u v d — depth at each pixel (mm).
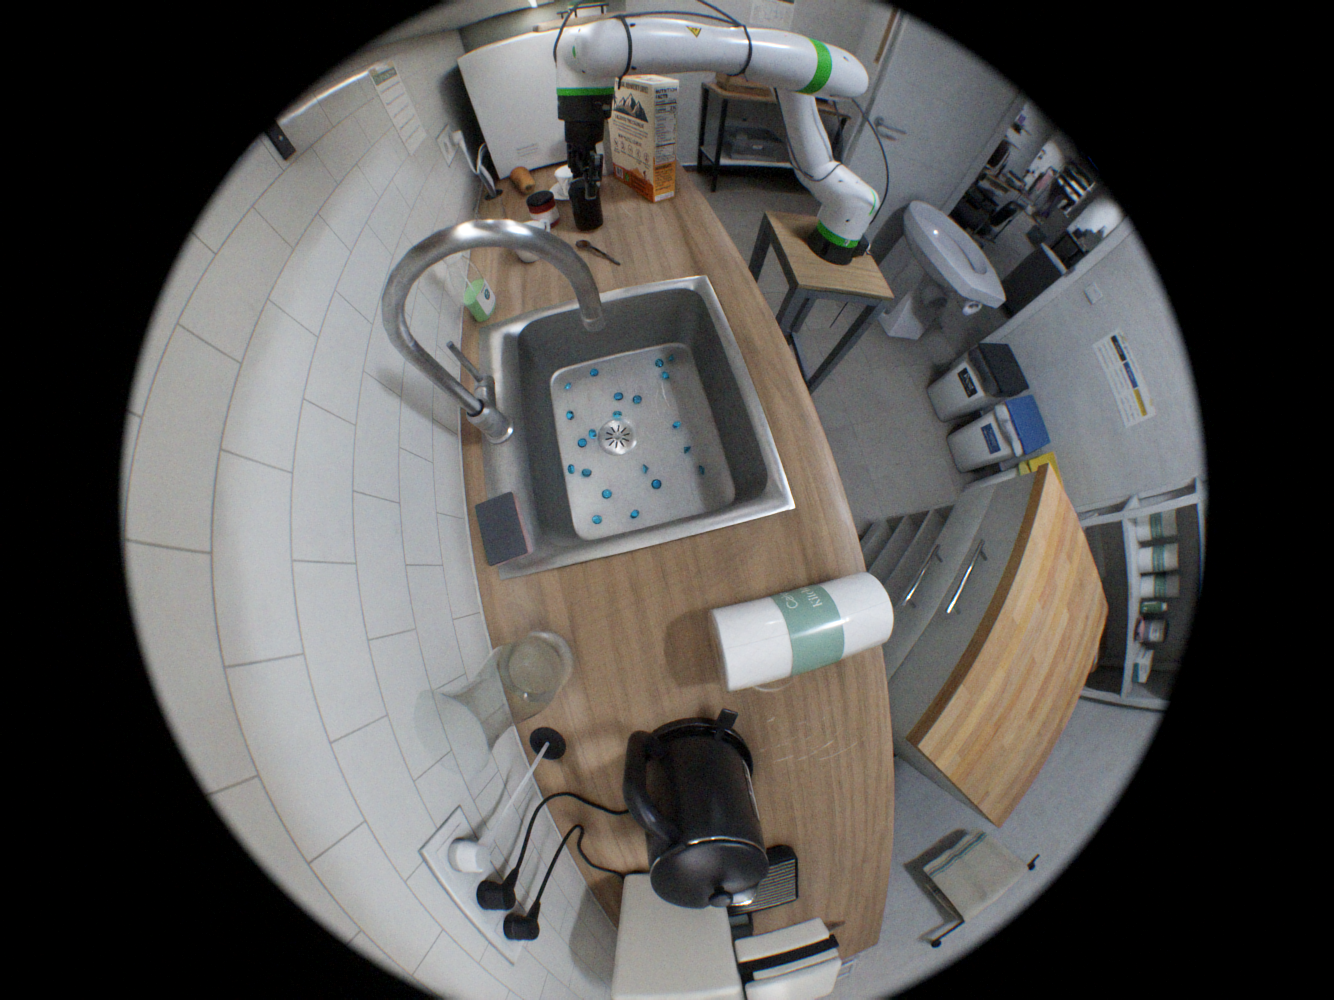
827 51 166
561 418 665
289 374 163
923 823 644
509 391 502
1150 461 389
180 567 54
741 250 1682
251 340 114
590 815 379
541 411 590
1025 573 424
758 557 459
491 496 469
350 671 184
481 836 228
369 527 259
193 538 68
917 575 760
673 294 558
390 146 224
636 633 438
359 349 260
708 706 419
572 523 621
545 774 392
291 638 136
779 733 410
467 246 177
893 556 1060
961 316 1673
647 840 237
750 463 536
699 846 196
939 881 340
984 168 1208
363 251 242
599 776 394
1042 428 973
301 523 173
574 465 646
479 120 423
